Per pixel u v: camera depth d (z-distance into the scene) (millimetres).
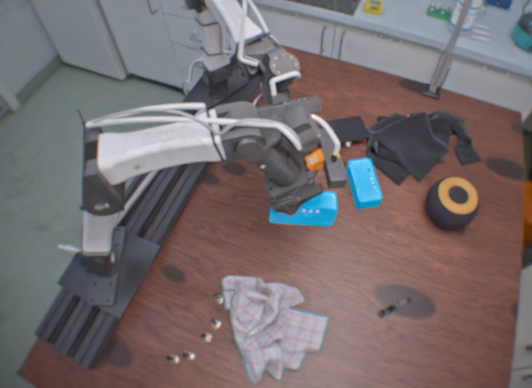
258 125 532
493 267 891
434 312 827
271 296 788
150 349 764
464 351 769
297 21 1554
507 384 717
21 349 1404
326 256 912
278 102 665
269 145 570
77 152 2077
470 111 1218
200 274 877
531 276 1083
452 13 1453
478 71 1400
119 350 757
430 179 1053
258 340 770
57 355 736
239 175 1051
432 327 805
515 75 1342
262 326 767
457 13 1307
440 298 847
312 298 849
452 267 894
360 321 817
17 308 1516
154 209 948
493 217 979
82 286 798
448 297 848
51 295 1571
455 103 1238
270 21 1607
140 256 852
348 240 939
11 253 1680
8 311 1502
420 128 1108
